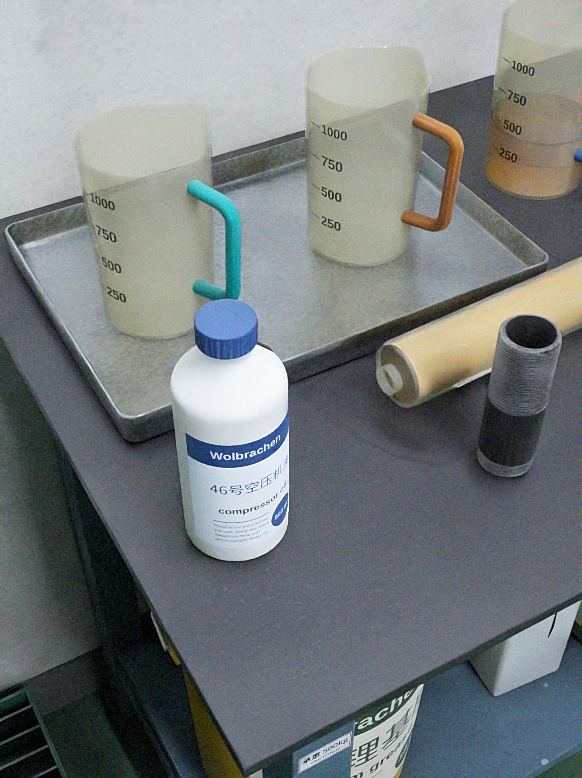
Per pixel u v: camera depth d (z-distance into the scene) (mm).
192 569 708
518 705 1367
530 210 1009
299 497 753
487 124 1123
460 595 693
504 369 699
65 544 1348
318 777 746
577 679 1394
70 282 923
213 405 614
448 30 1135
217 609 685
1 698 1477
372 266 940
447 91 1174
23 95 938
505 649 1296
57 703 1554
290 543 724
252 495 665
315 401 823
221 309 612
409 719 1157
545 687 1385
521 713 1359
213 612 684
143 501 750
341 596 693
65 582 1396
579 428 802
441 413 814
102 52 950
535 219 998
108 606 1350
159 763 1504
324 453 784
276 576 704
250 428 623
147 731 1391
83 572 1401
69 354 862
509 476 763
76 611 1447
